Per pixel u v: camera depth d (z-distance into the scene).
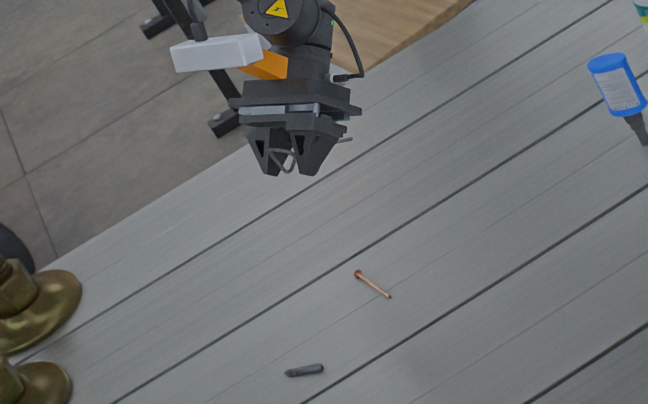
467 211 1.558
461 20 1.892
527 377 1.316
